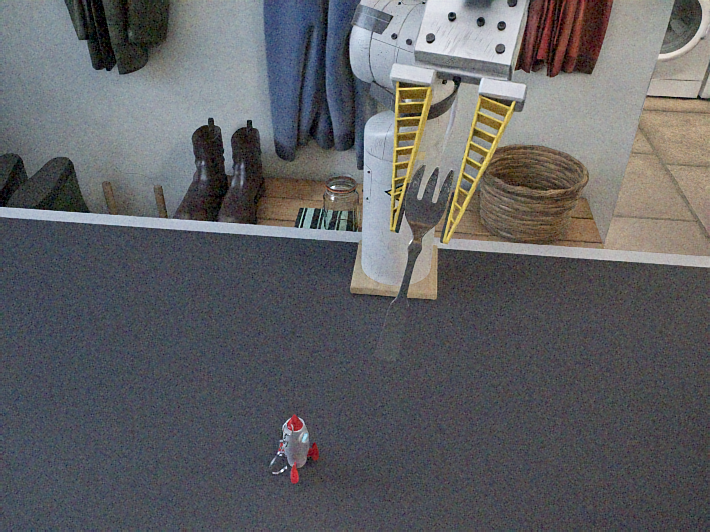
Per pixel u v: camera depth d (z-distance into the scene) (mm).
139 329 749
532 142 1777
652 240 2514
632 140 1740
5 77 1850
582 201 1833
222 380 683
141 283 821
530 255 882
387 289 797
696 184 2900
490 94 394
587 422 641
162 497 567
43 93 1866
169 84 1802
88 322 758
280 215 1753
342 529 543
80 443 614
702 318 775
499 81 393
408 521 550
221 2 1651
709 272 854
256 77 1761
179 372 692
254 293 807
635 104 1684
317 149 1868
